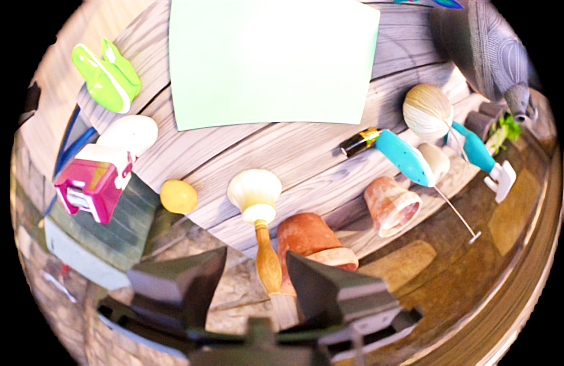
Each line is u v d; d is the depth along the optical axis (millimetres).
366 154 278
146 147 136
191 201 210
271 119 194
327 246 264
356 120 218
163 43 106
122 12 60
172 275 55
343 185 315
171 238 756
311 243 270
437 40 131
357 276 73
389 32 141
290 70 159
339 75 172
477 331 75
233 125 197
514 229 161
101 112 119
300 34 133
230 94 162
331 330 52
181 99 149
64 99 82
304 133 227
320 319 69
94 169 69
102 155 80
